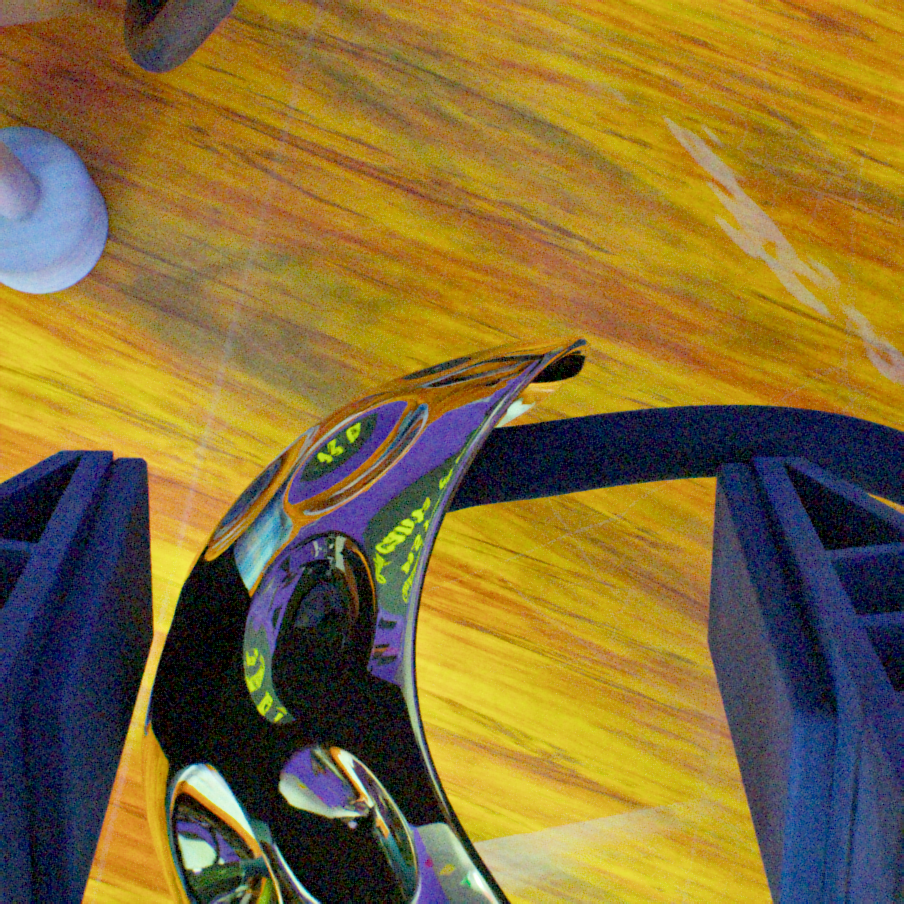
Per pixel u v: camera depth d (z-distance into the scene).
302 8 0.348
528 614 0.346
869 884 0.097
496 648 0.345
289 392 0.345
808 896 0.108
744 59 0.352
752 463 0.134
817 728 0.105
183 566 0.343
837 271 0.351
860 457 0.138
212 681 0.119
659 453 0.133
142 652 0.132
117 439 0.343
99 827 0.116
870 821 0.097
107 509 0.127
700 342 0.349
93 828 0.114
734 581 0.126
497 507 0.346
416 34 0.349
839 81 0.353
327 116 0.348
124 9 0.347
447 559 0.345
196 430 0.344
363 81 0.348
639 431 0.132
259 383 0.345
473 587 0.345
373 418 0.119
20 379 0.343
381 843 0.111
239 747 0.114
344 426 0.120
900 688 0.109
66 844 0.107
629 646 0.346
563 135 0.350
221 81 0.347
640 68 0.351
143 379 0.344
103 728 0.117
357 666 0.110
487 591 0.345
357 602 0.111
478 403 0.114
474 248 0.348
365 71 0.348
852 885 0.101
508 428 0.130
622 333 0.349
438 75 0.349
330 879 0.113
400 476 0.112
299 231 0.347
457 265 0.348
